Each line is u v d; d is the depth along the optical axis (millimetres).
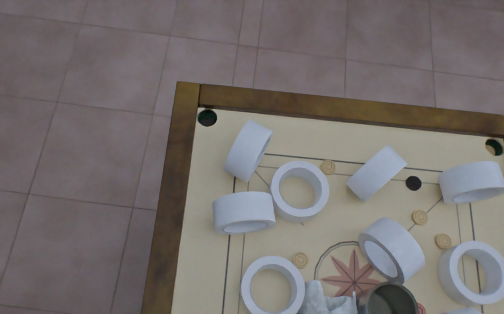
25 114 1443
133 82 1507
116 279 1270
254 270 776
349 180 832
